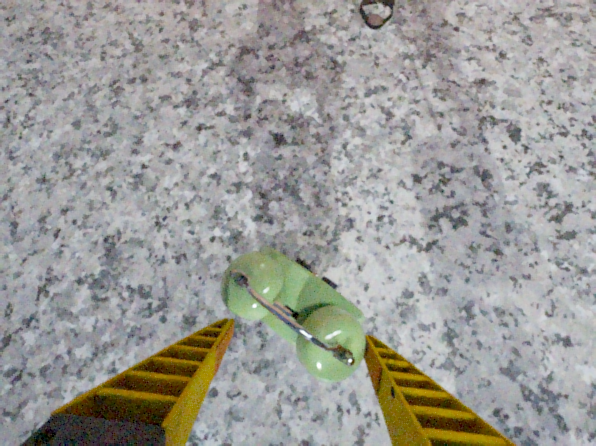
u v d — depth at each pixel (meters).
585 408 0.245
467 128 0.328
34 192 0.327
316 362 0.141
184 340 0.136
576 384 0.251
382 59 0.361
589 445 0.238
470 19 0.374
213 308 0.282
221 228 0.305
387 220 0.300
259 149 0.331
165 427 0.082
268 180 0.319
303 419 0.251
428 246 0.291
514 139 0.321
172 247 0.302
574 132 0.321
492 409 0.248
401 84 0.349
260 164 0.325
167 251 0.301
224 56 0.373
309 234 0.299
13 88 0.372
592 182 0.303
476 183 0.308
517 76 0.345
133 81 0.367
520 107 0.333
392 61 0.359
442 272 0.283
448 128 0.329
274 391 0.259
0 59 0.388
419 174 0.314
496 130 0.325
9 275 0.300
